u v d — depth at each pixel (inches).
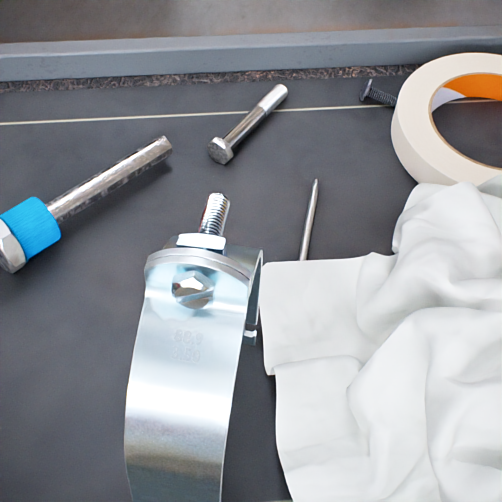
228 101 17.21
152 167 15.88
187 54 17.37
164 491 9.75
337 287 13.66
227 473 11.96
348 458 11.26
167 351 8.64
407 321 10.78
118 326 13.51
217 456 8.85
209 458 8.89
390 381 11.05
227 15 70.02
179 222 15.01
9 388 12.70
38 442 12.15
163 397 8.66
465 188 11.98
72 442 12.17
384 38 17.73
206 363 8.60
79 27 68.10
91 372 12.94
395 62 18.27
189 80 17.62
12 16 68.68
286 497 11.76
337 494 10.98
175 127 16.63
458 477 9.41
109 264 14.33
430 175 15.43
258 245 14.74
